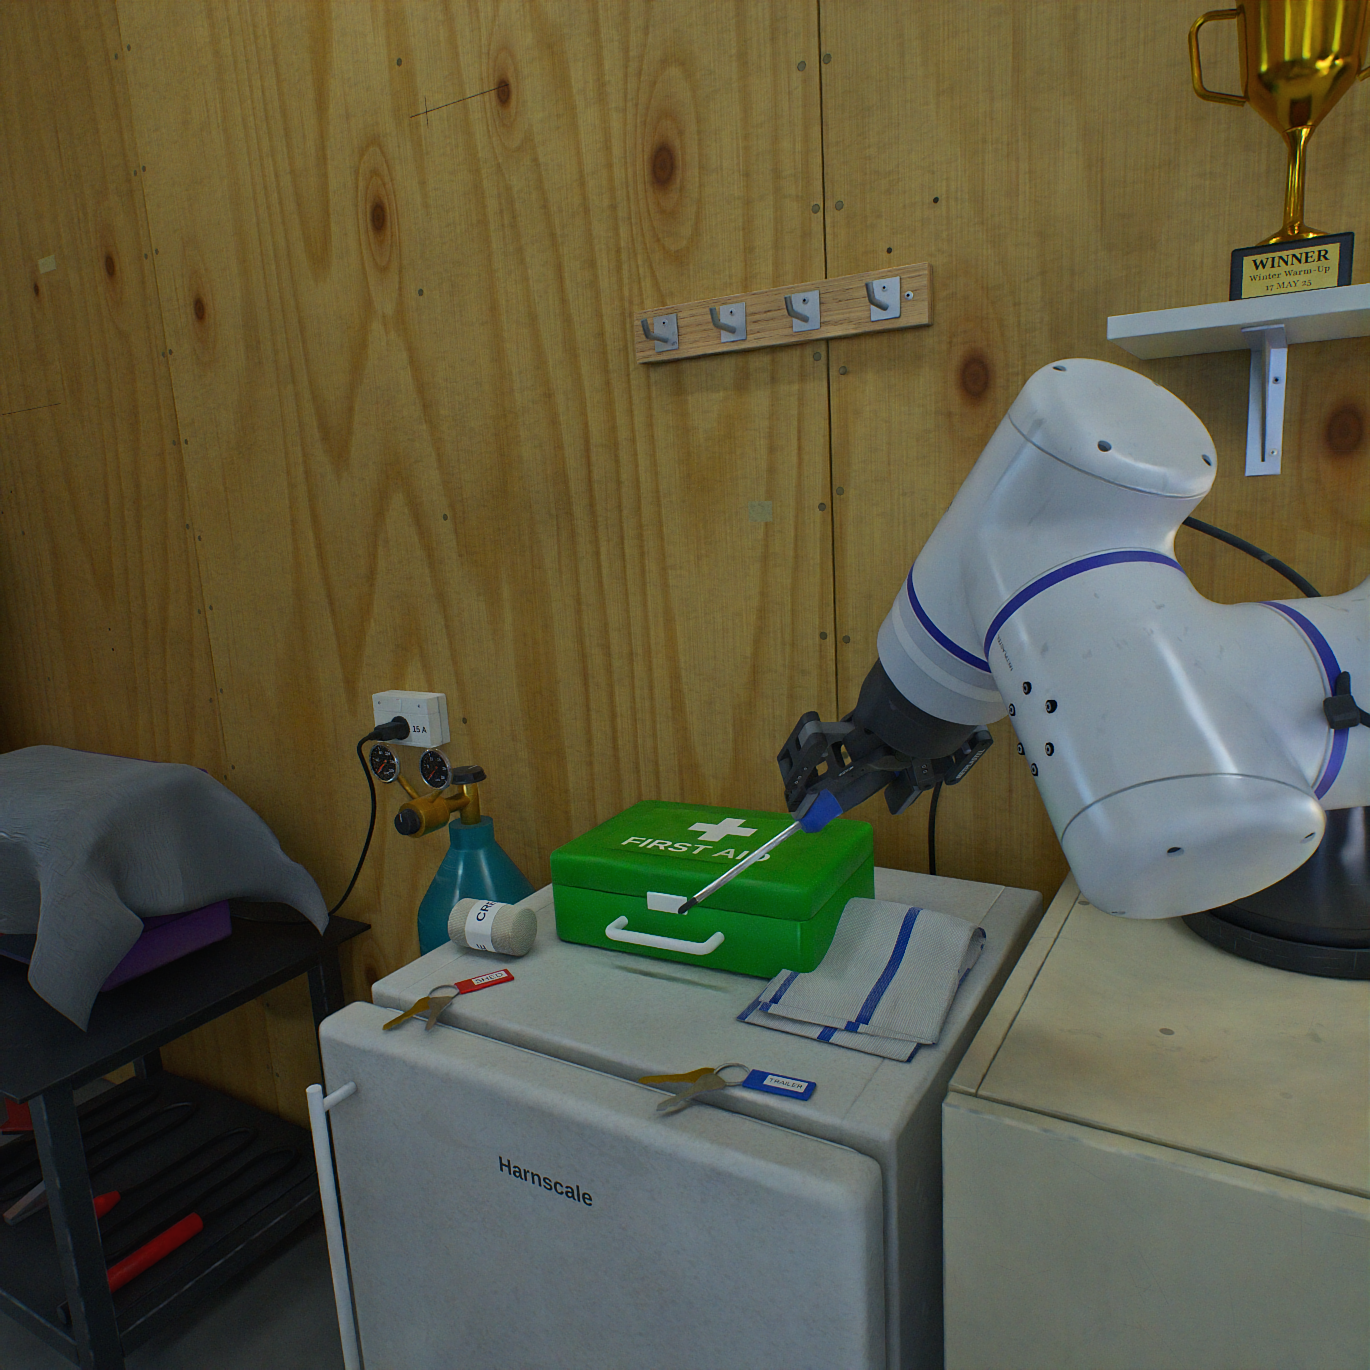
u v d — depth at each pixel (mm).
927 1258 747
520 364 1334
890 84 1028
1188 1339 553
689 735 1309
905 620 575
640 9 1152
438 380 1412
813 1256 638
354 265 1452
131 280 1721
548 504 1355
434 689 1534
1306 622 442
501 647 1448
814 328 1096
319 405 1544
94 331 1803
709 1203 675
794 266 1116
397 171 1378
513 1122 761
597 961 942
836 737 658
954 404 1056
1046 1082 614
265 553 1678
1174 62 900
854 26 1035
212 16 1503
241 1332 1599
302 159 1465
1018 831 1109
